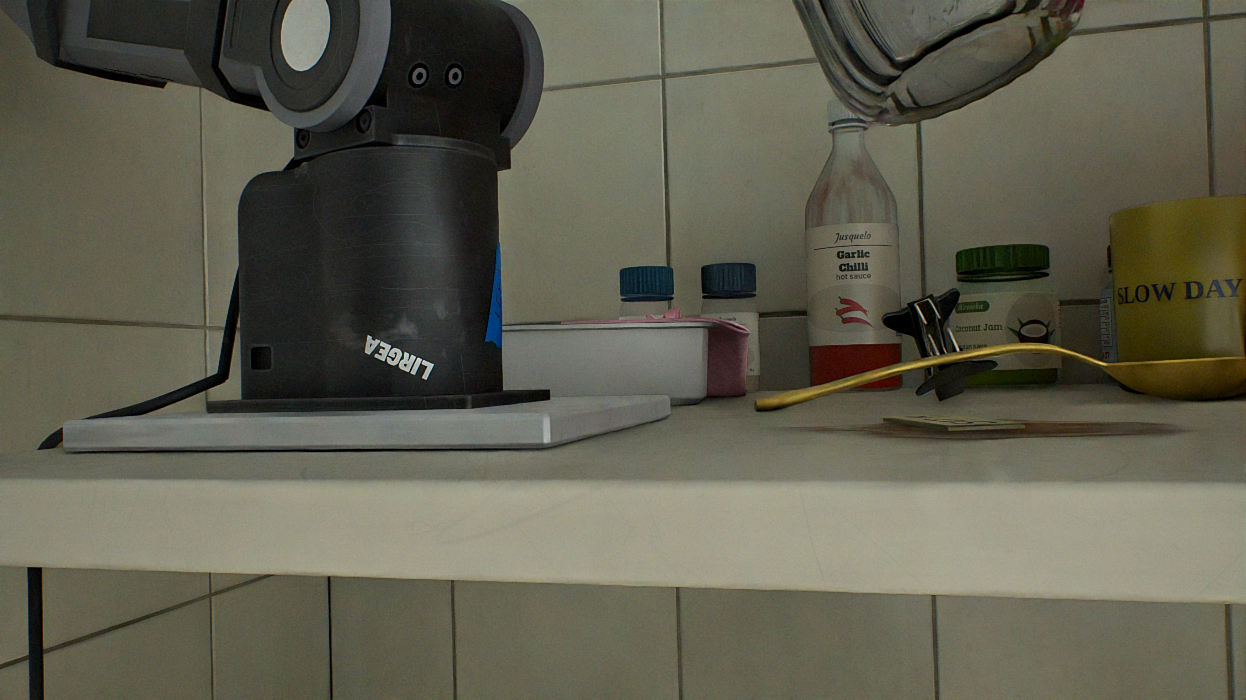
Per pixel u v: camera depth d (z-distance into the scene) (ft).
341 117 1.055
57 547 0.727
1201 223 1.591
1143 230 1.652
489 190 1.137
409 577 0.656
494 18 1.176
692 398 1.765
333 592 2.963
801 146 2.616
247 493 0.686
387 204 1.064
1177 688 2.373
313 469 0.746
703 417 1.341
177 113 2.396
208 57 1.239
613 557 0.617
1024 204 2.472
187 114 2.430
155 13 1.349
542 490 0.630
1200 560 0.533
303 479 0.680
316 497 0.672
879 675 2.552
